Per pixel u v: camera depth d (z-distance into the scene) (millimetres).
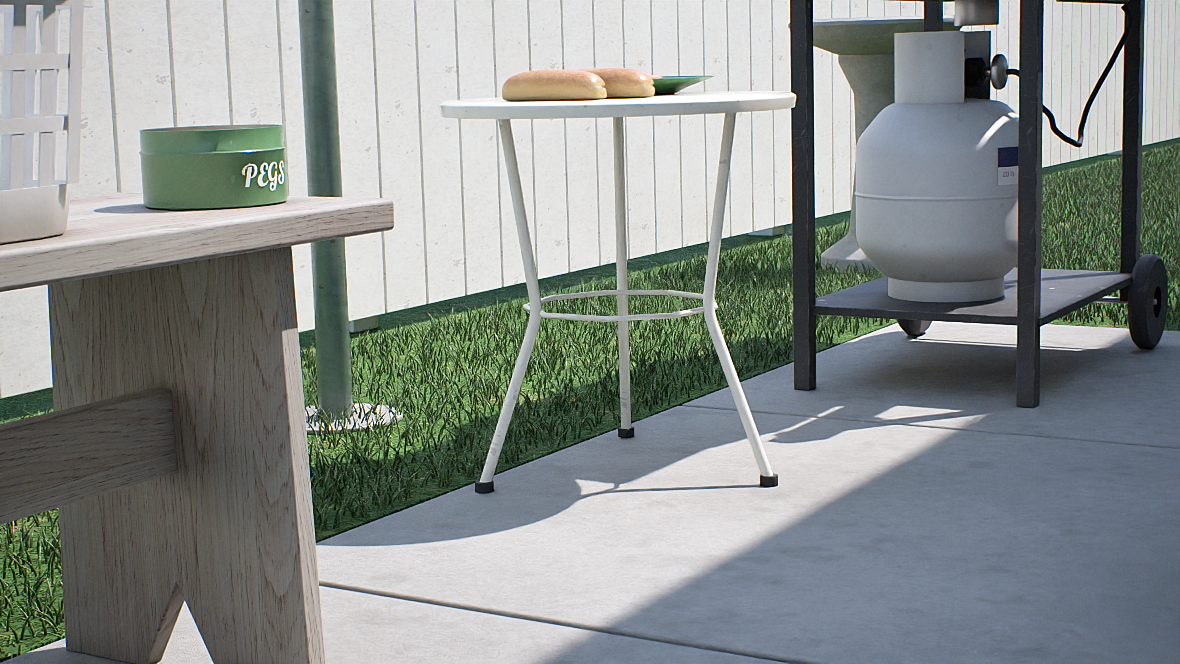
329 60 2807
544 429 2763
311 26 2790
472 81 4071
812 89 2988
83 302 1705
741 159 5270
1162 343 3425
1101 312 3708
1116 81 8748
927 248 2977
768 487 2381
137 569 1720
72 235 1372
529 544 2135
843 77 5880
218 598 1669
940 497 2303
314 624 1628
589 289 4275
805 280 3020
